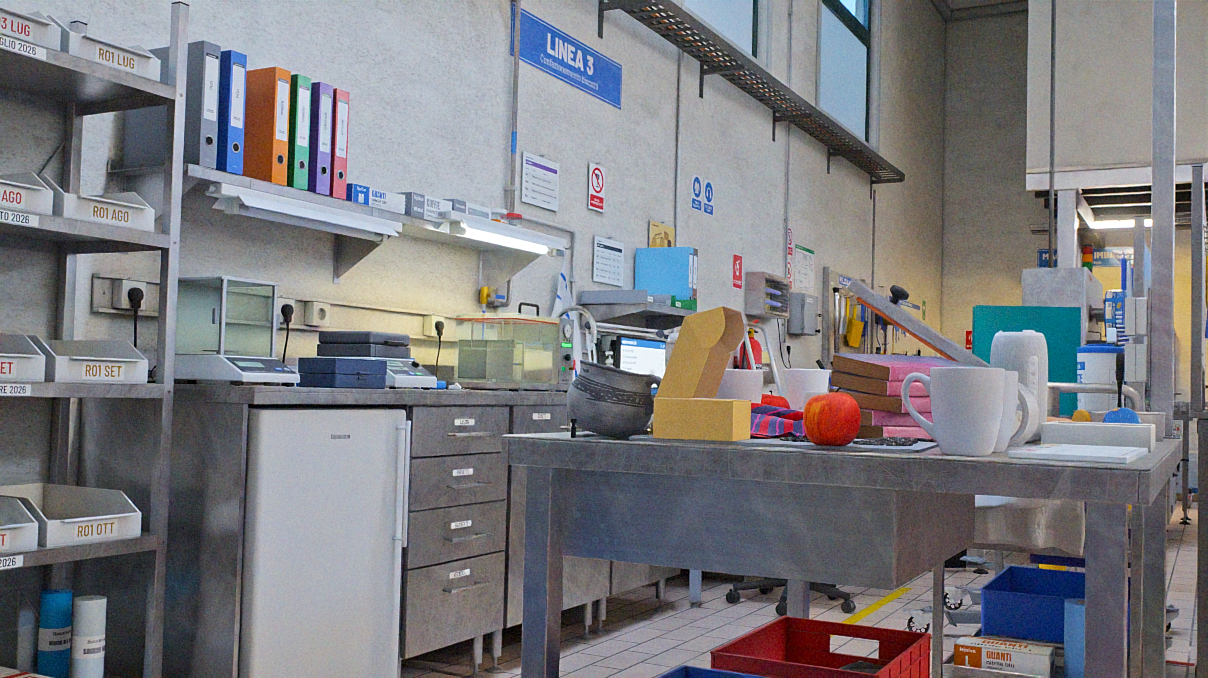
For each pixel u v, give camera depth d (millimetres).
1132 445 1570
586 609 4238
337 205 3358
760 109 7311
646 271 5692
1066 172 9115
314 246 3708
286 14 3591
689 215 6337
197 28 3278
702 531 1495
